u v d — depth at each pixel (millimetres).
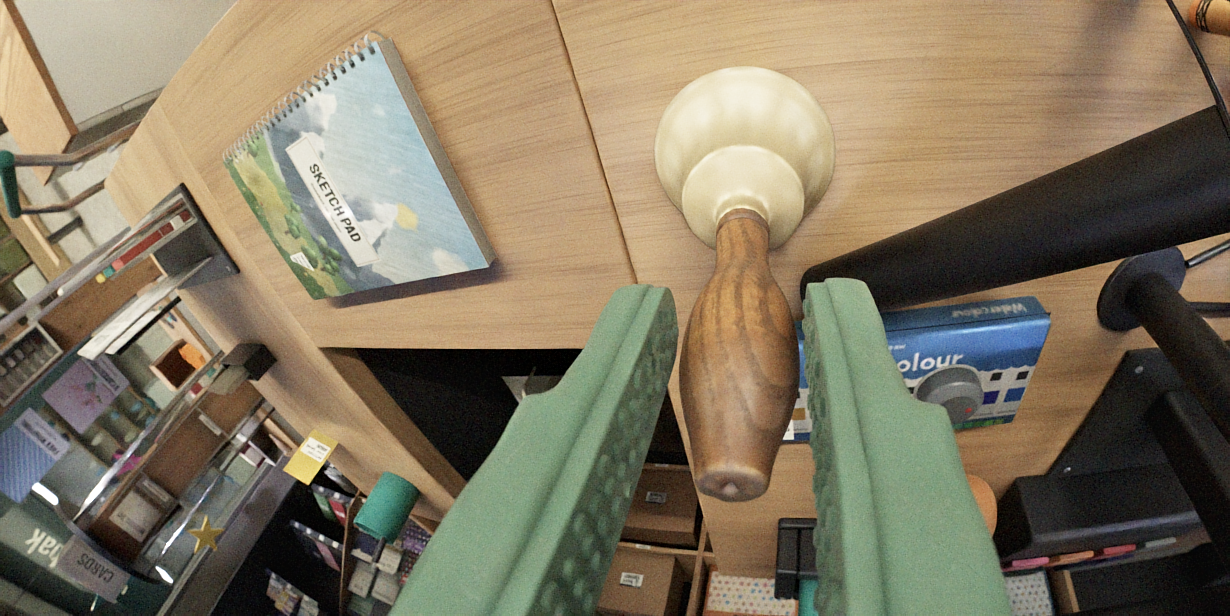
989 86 134
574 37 170
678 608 1585
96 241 2793
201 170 286
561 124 199
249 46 200
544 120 199
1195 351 109
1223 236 117
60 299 1192
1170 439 165
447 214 236
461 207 235
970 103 141
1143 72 101
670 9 154
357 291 306
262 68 210
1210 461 130
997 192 159
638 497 1843
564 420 53
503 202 236
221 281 396
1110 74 108
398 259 270
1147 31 91
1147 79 101
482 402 686
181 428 1003
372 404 481
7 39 395
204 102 237
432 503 651
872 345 55
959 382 190
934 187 169
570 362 569
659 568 1561
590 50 173
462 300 298
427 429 565
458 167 228
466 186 235
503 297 285
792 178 136
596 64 176
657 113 184
